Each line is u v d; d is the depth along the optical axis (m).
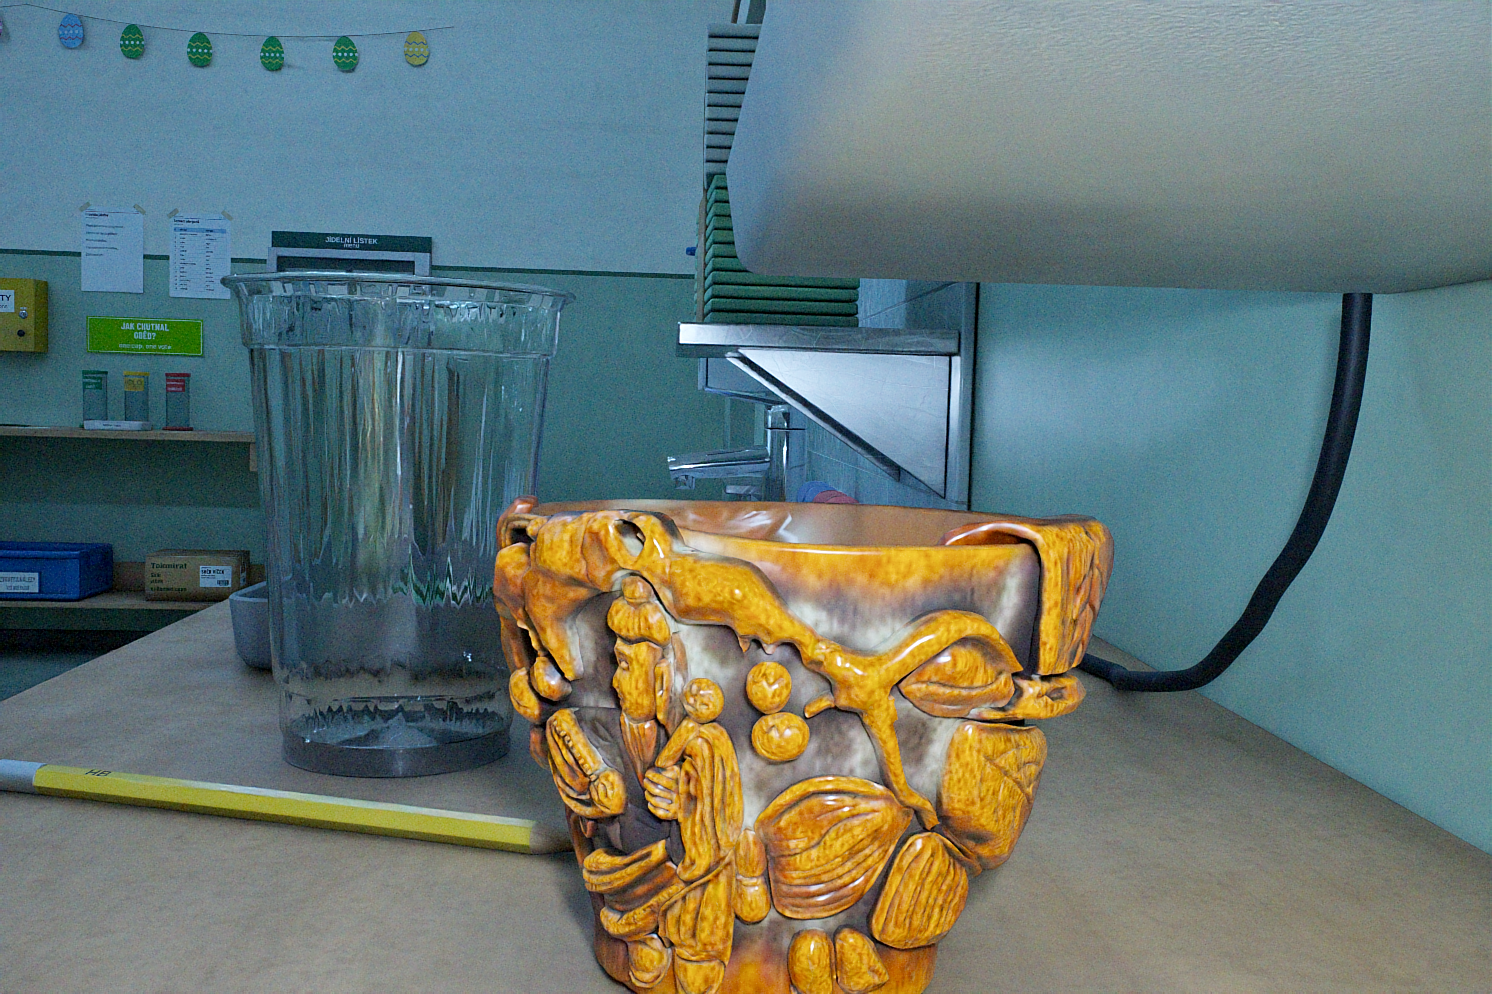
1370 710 0.423
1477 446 0.371
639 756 0.231
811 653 0.214
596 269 5.254
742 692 0.223
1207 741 0.465
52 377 5.174
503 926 0.286
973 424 0.975
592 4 5.189
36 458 5.191
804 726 0.219
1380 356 0.422
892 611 0.220
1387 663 0.413
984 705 0.228
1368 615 0.425
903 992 0.250
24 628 5.230
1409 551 0.403
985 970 0.271
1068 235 0.293
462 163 5.202
